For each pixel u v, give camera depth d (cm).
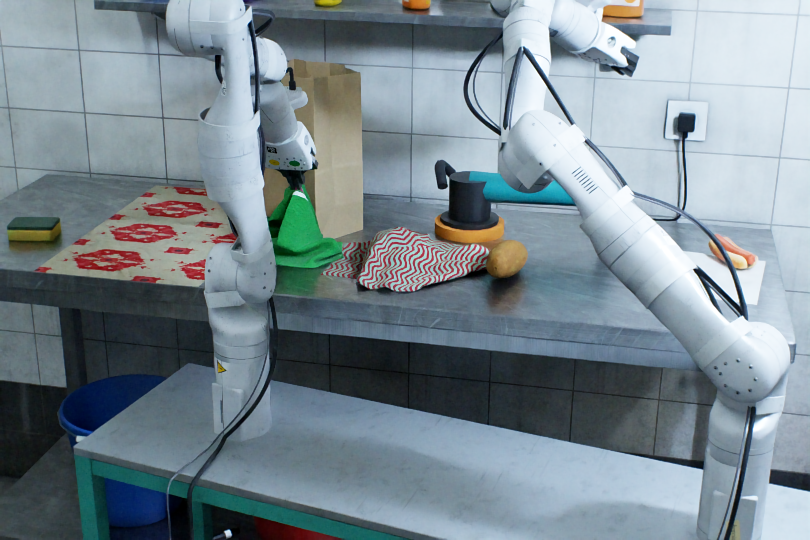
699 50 244.6
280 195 242.4
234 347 191.7
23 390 313.4
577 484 185.4
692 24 243.1
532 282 221.4
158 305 226.0
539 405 281.8
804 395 266.4
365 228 249.5
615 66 208.5
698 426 274.7
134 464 190.9
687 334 160.0
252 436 198.0
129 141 280.6
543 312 208.1
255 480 185.6
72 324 290.0
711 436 165.5
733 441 162.3
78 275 222.5
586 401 278.7
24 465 322.3
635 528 174.1
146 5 246.1
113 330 300.5
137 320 297.9
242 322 192.2
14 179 291.1
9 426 318.7
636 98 251.0
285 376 294.3
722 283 221.8
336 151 240.0
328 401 210.9
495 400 283.9
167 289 219.7
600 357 209.9
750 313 208.5
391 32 257.4
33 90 281.3
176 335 296.9
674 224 253.9
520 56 173.2
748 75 244.3
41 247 236.8
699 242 243.2
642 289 161.5
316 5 244.1
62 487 273.7
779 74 242.9
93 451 193.7
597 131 255.3
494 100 257.8
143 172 282.7
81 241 240.0
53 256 232.0
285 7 241.1
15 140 287.2
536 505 179.6
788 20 238.8
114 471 193.4
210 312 190.7
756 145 249.0
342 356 288.7
